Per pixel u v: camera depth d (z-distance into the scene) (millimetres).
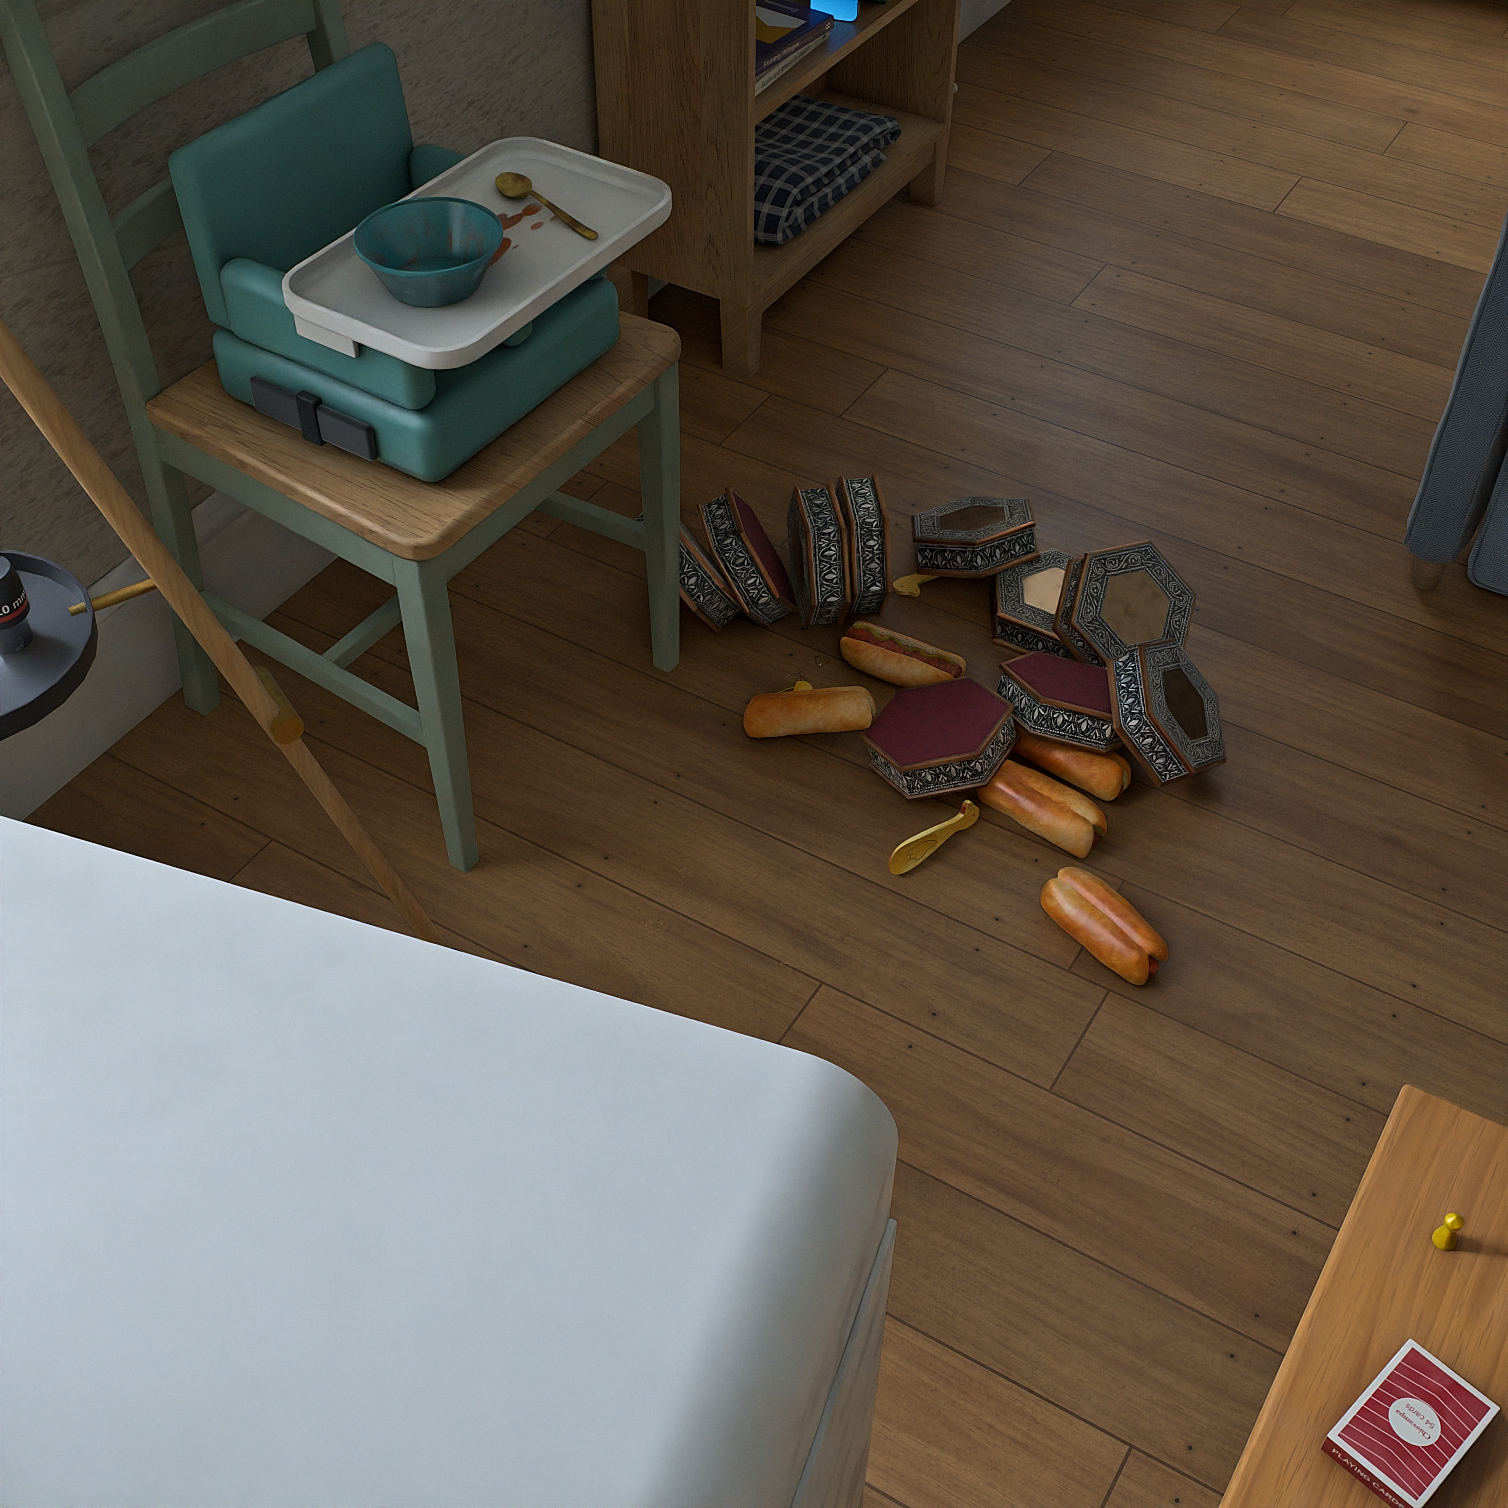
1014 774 2045
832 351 2709
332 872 2000
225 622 2005
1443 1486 1076
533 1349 683
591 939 1939
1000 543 2267
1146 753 2027
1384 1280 1170
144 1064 769
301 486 1725
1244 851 2033
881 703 2191
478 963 808
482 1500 643
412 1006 792
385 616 2001
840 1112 764
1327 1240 1699
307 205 1765
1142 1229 1706
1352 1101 1806
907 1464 1549
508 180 1768
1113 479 2500
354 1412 665
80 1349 681
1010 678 2095
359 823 1689
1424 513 2210
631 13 2360
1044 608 2239
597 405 1819
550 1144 744
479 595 2321
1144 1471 1546
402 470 1715
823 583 2196
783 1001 1885
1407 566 2378
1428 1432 1081
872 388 2644
